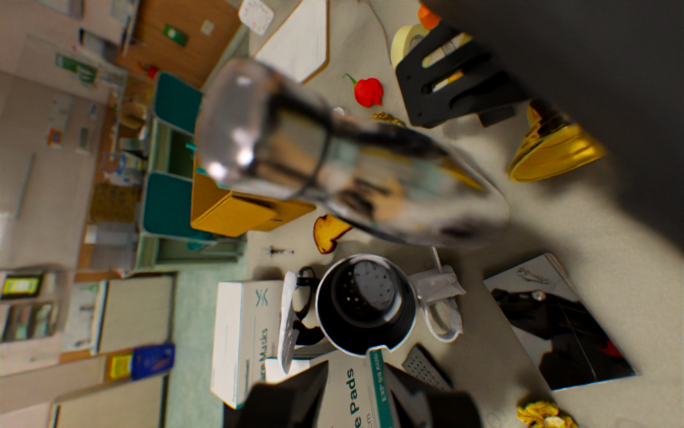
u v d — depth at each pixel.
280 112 0.067
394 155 0.102
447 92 0.141
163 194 1.483
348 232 0.381
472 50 0.130
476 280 0.253
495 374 0.232
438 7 0.087
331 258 0.399
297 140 0.072
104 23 2.662
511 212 0.240
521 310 0.219
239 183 0.074
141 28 2.738
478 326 0.247
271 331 0.436
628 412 0.176
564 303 0.202
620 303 0.186
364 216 0.111
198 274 2.968
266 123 0.065
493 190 0.196
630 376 0.174
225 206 0.355
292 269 0.466
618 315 0.185
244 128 0.064
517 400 0.219
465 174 0.141
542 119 0.168
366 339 0.261
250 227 0.433
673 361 0.166
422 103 0.151
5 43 2.764
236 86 0.065
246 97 0.064
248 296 0.416
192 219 0.434
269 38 0.662
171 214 1.496
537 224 0.225
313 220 0.443
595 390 0.188
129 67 3.181
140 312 3.139
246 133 0.065
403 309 0.271
